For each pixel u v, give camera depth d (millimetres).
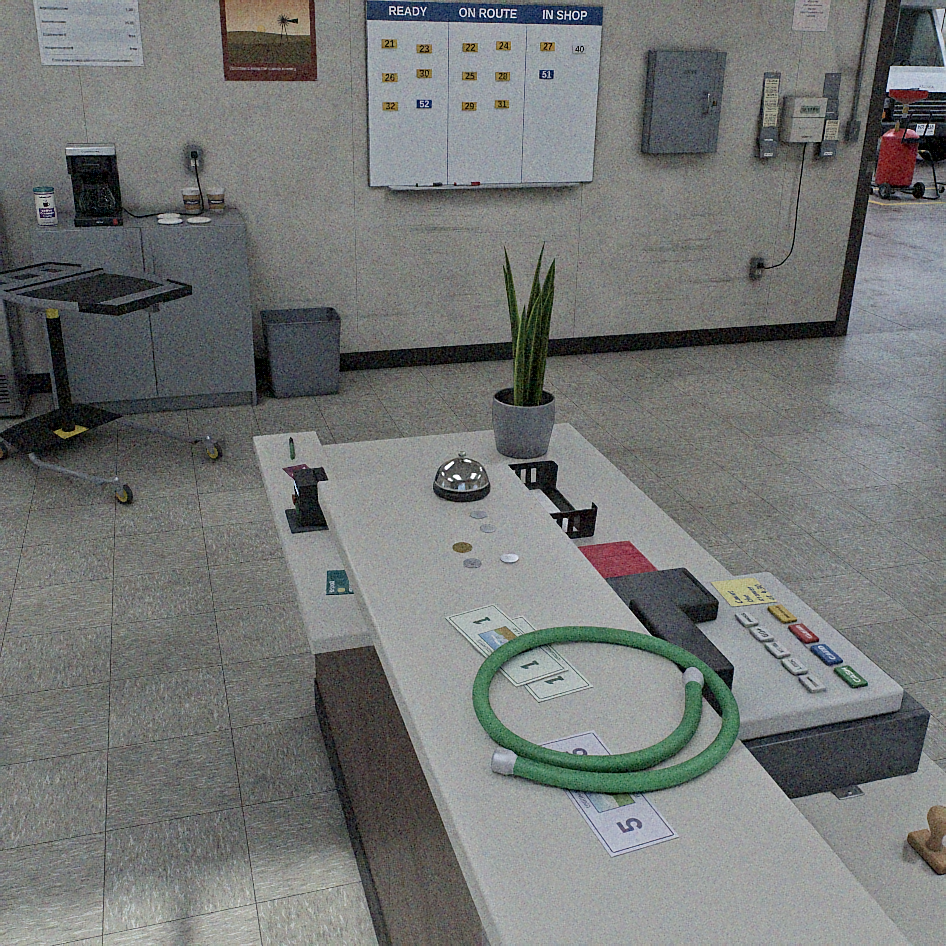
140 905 2160
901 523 3928
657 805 921
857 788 1399
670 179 5625
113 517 3834
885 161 11630
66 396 4282
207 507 3930
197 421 4767
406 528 1417
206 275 4661
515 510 1477
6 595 3303
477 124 5191
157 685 2875
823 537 3805
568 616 1214
